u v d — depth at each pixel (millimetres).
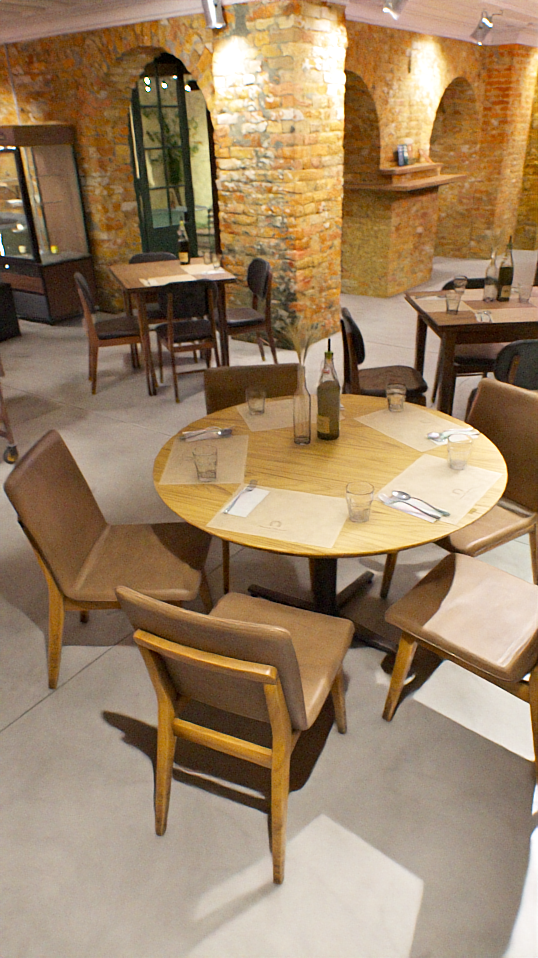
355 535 1821
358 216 7236
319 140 5276
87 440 4266
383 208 7031
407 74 6855
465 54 7780
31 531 2010
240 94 5125
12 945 1624
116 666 2459
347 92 6508
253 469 2189
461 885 1719
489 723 2175
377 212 7085
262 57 4904
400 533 1823
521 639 1879
